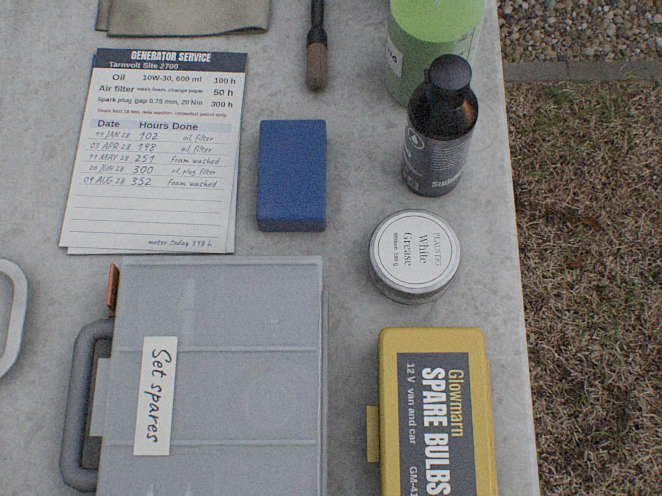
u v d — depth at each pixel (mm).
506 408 637
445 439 588
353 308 671
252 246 693
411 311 669
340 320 667
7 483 624
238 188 714
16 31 782
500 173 714
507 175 713
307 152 692
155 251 689
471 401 598
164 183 712
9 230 704
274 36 773
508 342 657
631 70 1616
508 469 620
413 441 588
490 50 762
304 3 787
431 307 669
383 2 785
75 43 775
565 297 1445
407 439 588
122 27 774
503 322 663
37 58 770
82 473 595
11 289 673
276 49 767
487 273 679
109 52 765
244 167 722
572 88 1605
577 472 1336
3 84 760
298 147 694
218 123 733
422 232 657
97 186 712
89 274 687
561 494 1322
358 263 685
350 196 709
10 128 742
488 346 656
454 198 706
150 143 727
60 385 652
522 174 1537
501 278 678
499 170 715
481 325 663
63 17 787
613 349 1410
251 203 708
